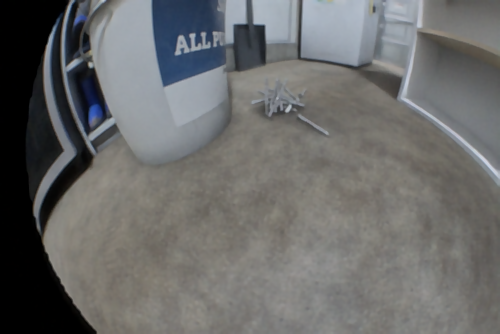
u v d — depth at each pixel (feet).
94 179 0.452
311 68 2.950
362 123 1.119
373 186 0.650
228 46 2.387
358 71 3.236
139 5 0.202
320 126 1.045
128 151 0.732
